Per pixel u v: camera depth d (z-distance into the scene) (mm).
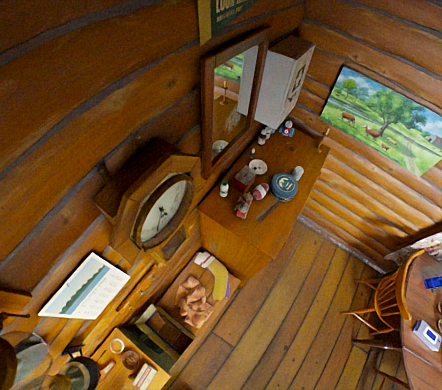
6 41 188
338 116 1208
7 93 219
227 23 504
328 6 823
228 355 1638
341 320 1756
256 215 1076
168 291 1495
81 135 363
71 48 260
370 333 1657
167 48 414
